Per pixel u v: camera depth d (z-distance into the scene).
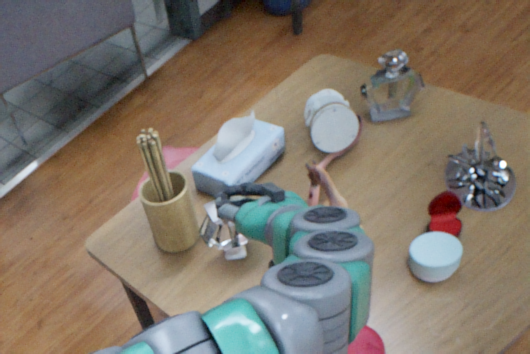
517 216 0.959
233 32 2.839
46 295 2.259
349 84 1.261
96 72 3.032
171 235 1.112
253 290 0.516
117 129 2.703
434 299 0.924
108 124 2.747
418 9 2.496
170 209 1.059
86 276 2.247
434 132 1.112
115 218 1.262
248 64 2.661
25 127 2.958
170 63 2.864
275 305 0.492
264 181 1.183
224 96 2.588
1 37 2.454
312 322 0.494
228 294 1.056
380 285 0.969
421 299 0.931
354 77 1.268
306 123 1.154
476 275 0.924
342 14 2.644
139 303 1.380
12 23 2.429
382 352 0.831
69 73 3.112
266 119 1.284
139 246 1.193
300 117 1.253
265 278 0.534
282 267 0.539
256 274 1.061
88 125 2.794
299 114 1.259
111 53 3.089
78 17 2.494
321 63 1.329
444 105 1.142
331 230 0.598
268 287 0.521
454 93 1.151
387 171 1.096
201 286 1.086
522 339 1.594
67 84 3.057
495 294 0.897
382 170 1.102
